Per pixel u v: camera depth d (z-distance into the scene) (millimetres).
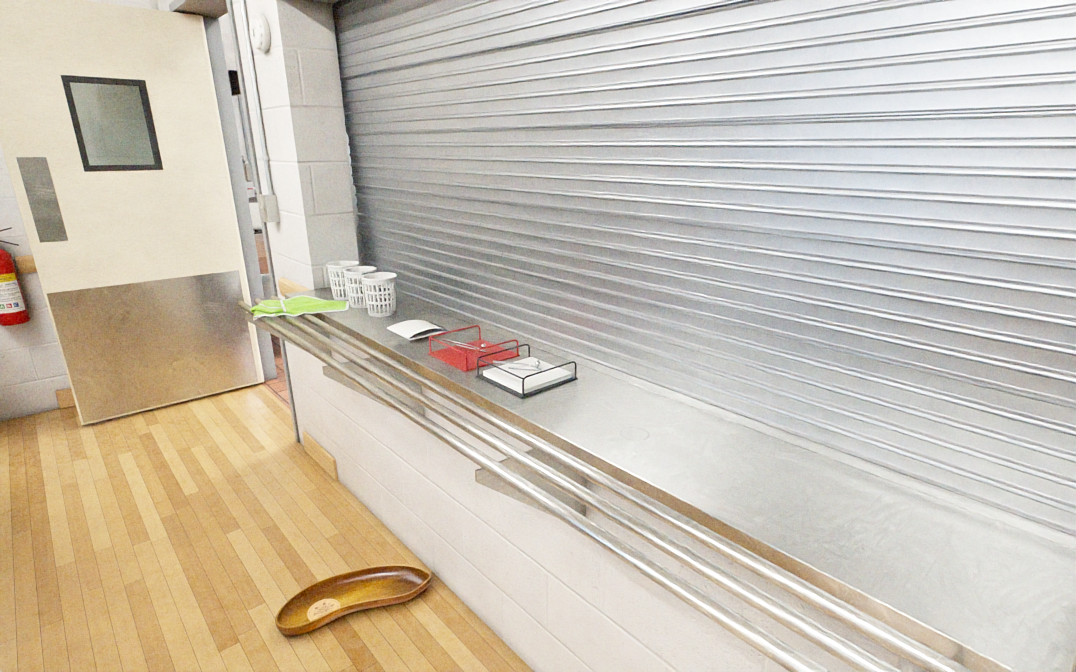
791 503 957
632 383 1443
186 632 1841
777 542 862
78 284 3004
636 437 1173
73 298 3003
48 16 2694
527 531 1571
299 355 2716
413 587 2018
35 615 1906
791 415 1182
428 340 1756
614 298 1483
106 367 3170
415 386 1832
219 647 1786
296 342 1767
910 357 991
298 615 1897
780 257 1124
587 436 1176
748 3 1045
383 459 2223
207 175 3268
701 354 1321
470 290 1969
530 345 1717
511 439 1531
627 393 1382
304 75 2165
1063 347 834
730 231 1191
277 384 3758
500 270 1819
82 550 2213
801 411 1169
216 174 3296
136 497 2547
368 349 1684
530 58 1483
